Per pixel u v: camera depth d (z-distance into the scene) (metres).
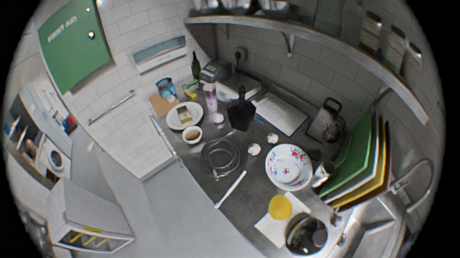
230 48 0.939
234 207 0.424
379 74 0.163
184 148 0.600
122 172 1.445
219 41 0.980
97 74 0.557
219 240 0.971
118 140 0.911
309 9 0.371
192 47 0.919
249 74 0.920
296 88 0.704
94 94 0.604
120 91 0.739
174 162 1.545
